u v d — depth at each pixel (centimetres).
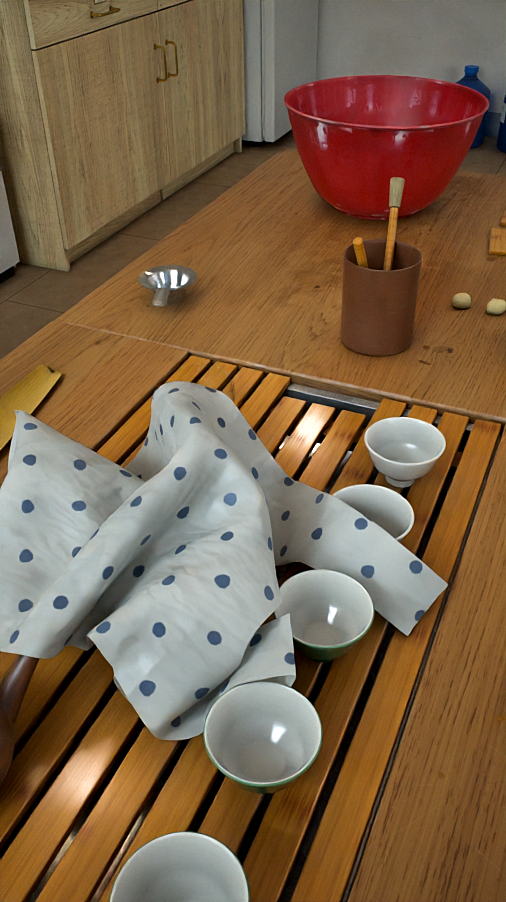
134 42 268.9
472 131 107.3
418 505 66.9
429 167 106.8
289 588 54.7
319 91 121.6
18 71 232.7
